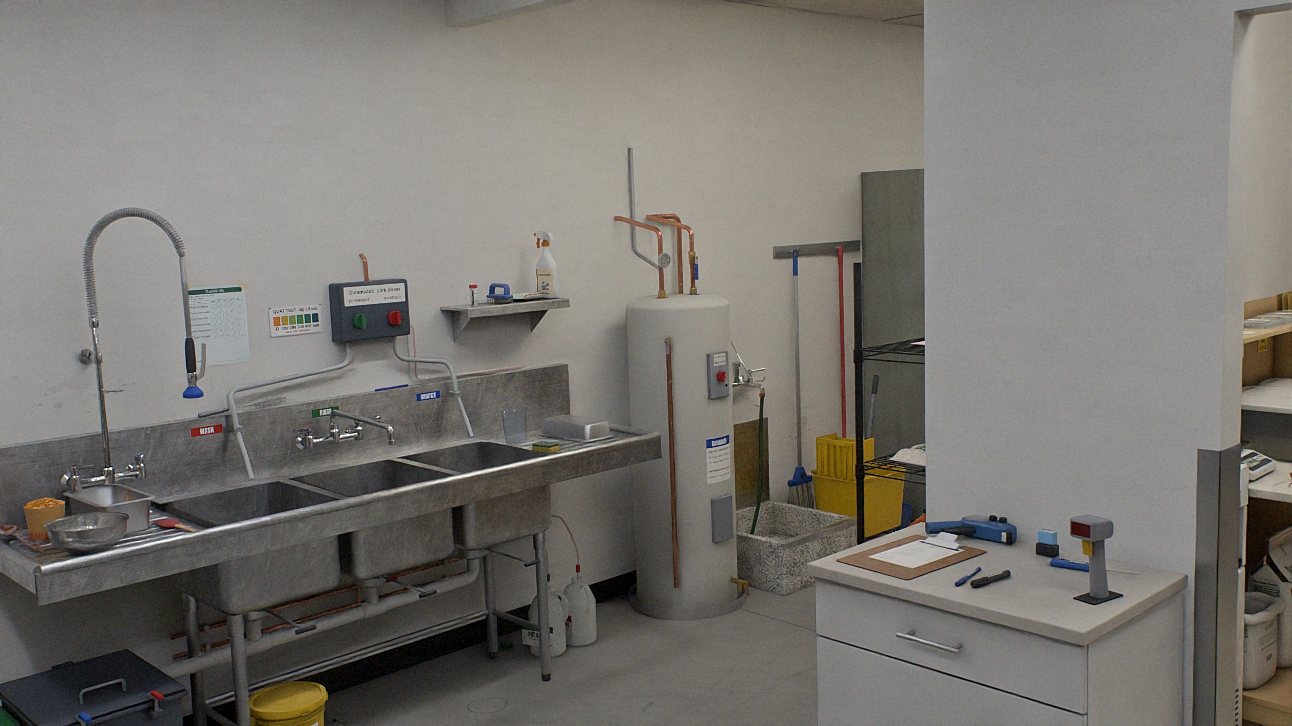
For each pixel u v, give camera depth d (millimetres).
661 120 5555
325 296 4423
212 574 3684
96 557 3306
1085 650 2508
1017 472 3165
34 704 3497
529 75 5005
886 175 6517
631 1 5374
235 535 3588
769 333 6202
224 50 4099
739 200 5969
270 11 4203
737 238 5978
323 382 4442
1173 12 2742
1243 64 2707
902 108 6881
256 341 4249
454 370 4846
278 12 4224
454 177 4781
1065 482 3068
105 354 3897
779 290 6234
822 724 3058
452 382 4753
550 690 4507
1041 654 2575
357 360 4534
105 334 3892
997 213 3120
